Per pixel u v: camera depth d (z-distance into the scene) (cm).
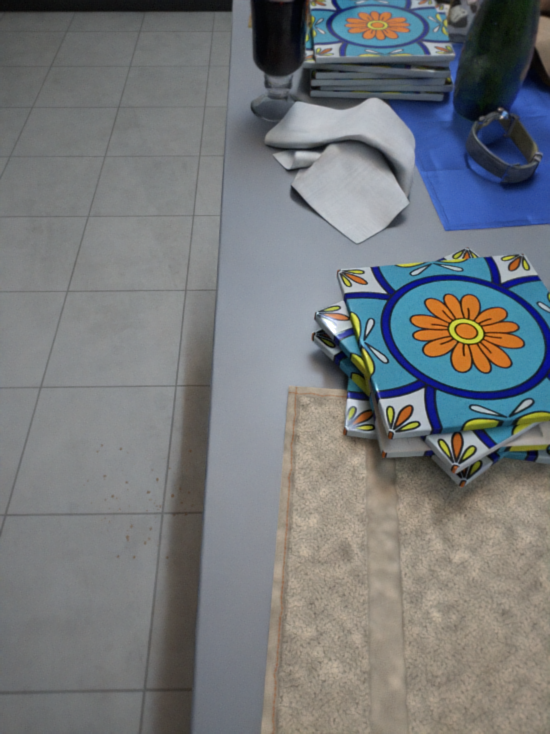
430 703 29.5
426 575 33.3
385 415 35.6
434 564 33.7
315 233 52.4
